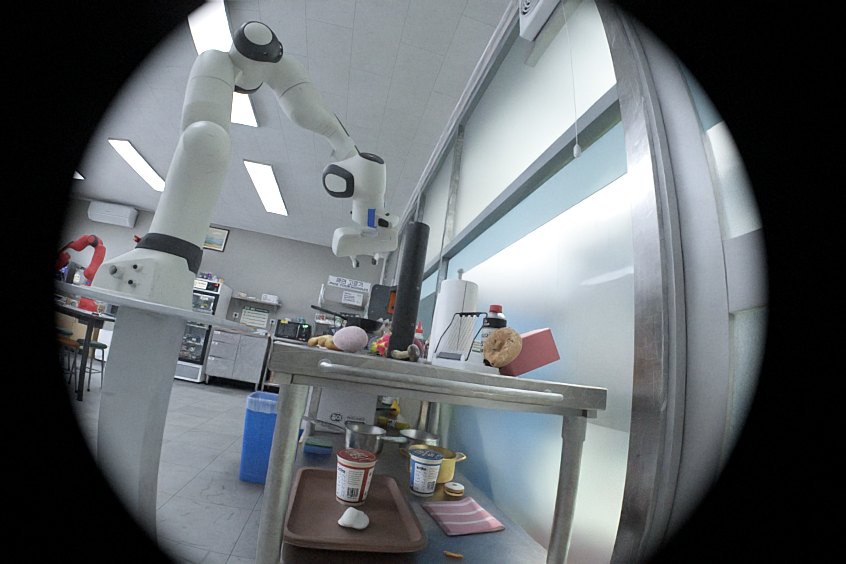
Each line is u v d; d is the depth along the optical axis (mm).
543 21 1095
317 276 5644
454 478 1021
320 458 1021
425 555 552
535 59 1230
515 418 1487
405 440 1164
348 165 801
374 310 2812
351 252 899
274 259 5520
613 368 4394
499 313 936
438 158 2730
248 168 3445
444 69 1949
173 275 561
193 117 620
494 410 1525
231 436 2420
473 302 859
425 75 2019
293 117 786
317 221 4780
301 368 471
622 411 4071
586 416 588
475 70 1890
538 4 1037
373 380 493
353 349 683
